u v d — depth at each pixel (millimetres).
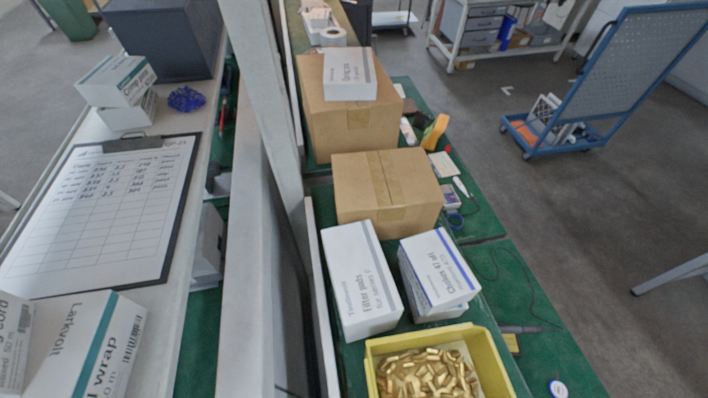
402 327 418
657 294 1716
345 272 374
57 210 435
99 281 367
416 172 475
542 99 2372
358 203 432
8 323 250
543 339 840
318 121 538
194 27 609
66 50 3511
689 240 1956
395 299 353
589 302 1679
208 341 731
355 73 544
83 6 3623
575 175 2323
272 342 378
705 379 1445
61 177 477
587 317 1625
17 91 2941
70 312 279
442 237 409
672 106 2967
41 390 240
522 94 3062
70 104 2816
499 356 396
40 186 466
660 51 1757
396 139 623
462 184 1216
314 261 448
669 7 1512
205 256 722
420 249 396
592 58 1679
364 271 375
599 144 2341
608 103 2023
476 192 1189
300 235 634
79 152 515
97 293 291
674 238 1964
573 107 1978
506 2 2807
